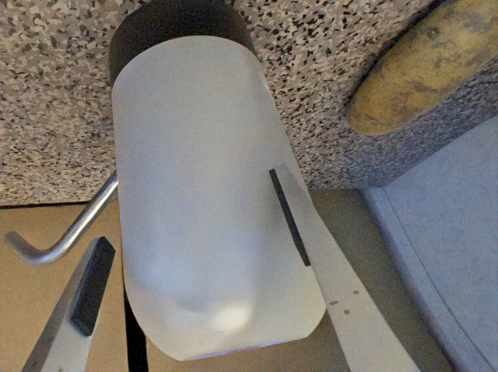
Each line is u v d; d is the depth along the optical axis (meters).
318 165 0.322
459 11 0.165
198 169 0.106
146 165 0.116
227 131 0.114
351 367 0.052
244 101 0.124
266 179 0.107
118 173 0.133
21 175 0.254
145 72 0.134
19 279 0.295
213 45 0.136
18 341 0.271
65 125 0.215
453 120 0.290
